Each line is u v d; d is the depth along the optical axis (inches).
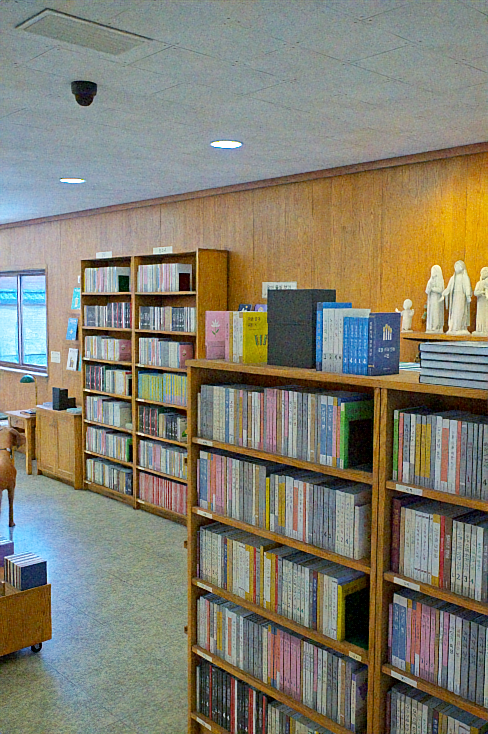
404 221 180.60
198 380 112.52
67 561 204.22
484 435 76.67
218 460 109.34
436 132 153.66
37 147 171.36
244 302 225.58
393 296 184.31
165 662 147.59
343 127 149.77
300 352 98.88
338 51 104.28
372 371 88.33
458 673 80.62
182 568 199.44
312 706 97.75
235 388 106.65
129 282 261.26
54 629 162.05
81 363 276.82
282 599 100.82
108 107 135.38
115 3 87.90
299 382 109.04
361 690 92.68
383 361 89.46
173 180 217.24
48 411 292.46
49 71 114.25
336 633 93.67
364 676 92.89
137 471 254.11
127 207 267.80
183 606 174.66
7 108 136.54
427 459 82.03
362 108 134.95
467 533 78.81
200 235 239.50
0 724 125.70
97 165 193.80
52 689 137.09
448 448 79.89
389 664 87.55
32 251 327.68
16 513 249.72
